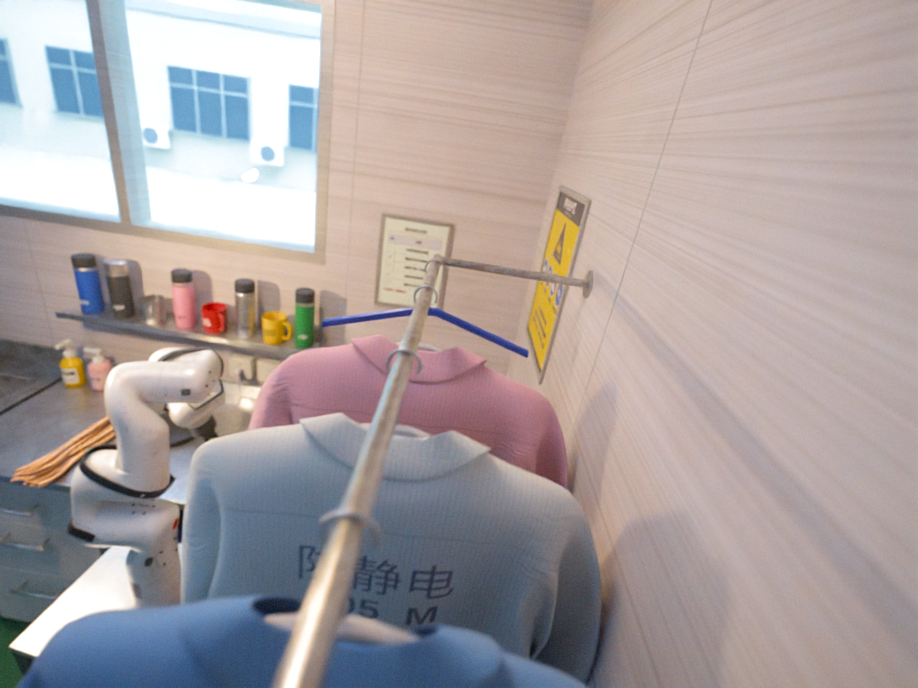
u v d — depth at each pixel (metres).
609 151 0.814
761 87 0.396
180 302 1.465
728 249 0.407
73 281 1.576
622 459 0.557
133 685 0.276
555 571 0.493
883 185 0.265
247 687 0.269
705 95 0.494
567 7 1.160
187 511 0.522
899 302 0.244
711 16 0.509
